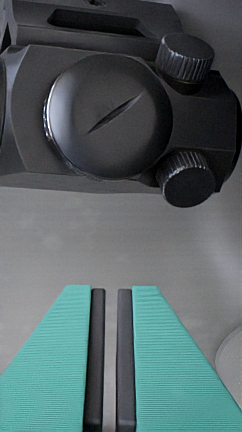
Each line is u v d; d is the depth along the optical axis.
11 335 0.372
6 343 0.376
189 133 0.226
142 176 0.224
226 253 0.352
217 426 0.084
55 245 0.340
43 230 0.335
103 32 0.250
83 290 0.116
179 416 0.086
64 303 0.113
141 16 0.262
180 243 0.346
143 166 0.216
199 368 0.095
